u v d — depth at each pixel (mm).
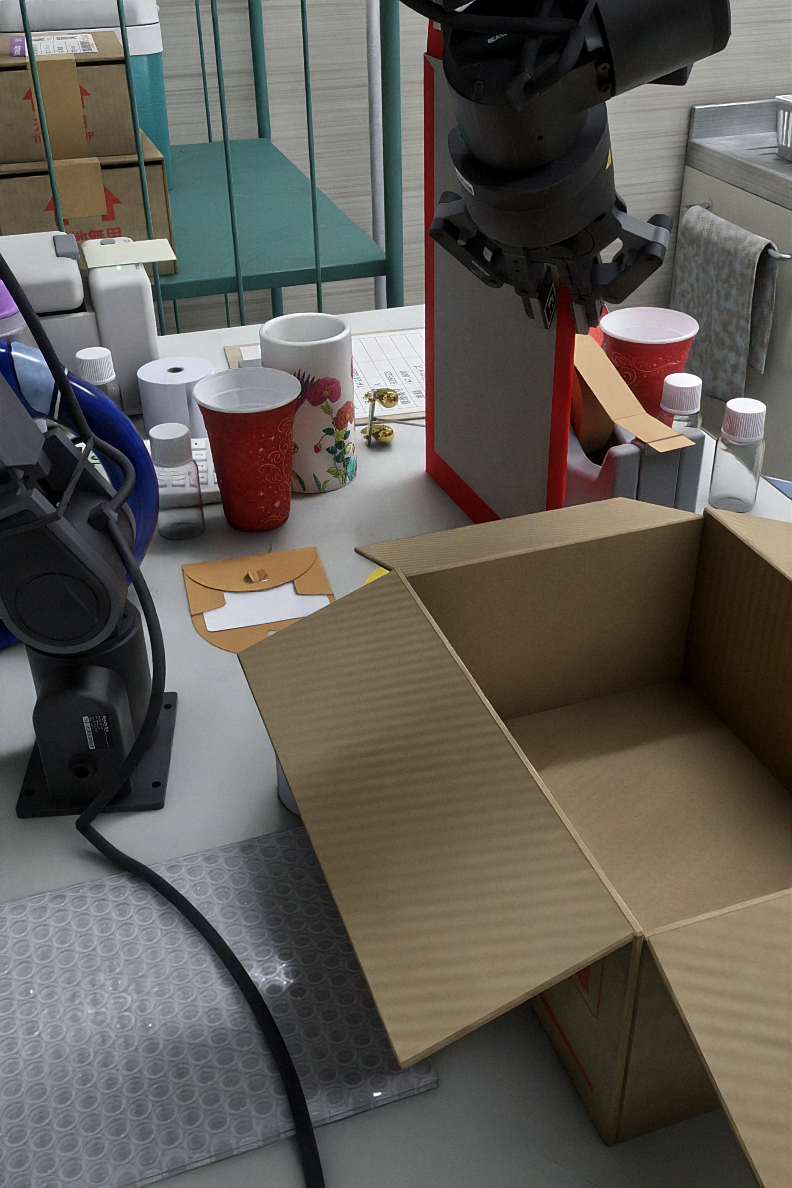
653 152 2268
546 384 740
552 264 699
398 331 1254
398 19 1234
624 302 2419
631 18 477
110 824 632
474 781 480
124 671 638
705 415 2386
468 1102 488
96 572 582
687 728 678
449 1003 408
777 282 2071
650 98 2210
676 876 582
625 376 956
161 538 894
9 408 573
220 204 1614
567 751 663
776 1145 368
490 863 447
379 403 1003
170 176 1677
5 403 570
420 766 498
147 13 1547
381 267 1389
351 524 906
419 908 443
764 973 402
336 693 552
